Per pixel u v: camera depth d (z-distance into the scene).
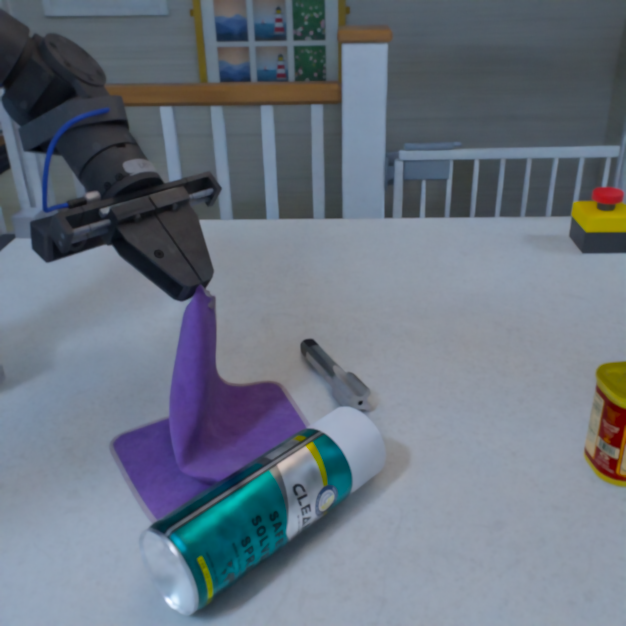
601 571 0.483
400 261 0.964
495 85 2.601
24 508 0.548
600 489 0.554
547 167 2.735
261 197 2.821
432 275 0.921
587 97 2.613
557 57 2.552
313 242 1.033
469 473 0.573
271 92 1.602
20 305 0.865
